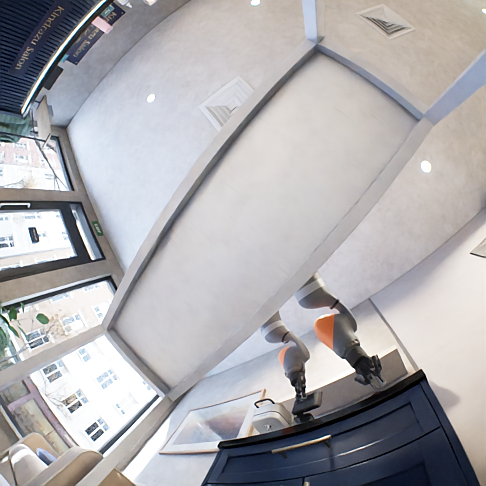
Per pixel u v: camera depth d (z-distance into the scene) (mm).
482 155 1401
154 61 2300
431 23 1192
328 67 413
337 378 979
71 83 2238
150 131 2424
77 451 342
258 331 2349
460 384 554
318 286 847
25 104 1028
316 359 1630
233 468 482
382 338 1300
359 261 1982
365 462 295
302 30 1753
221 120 2159
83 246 2402
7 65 600
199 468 993
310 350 1832
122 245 2733
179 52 2187
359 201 417
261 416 757
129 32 2074
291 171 478
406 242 1826
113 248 2792
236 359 2471
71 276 2032
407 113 379
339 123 432
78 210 2672
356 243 1971
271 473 401
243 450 545
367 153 426
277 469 407
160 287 612
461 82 184
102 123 2650
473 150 1436
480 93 1228
